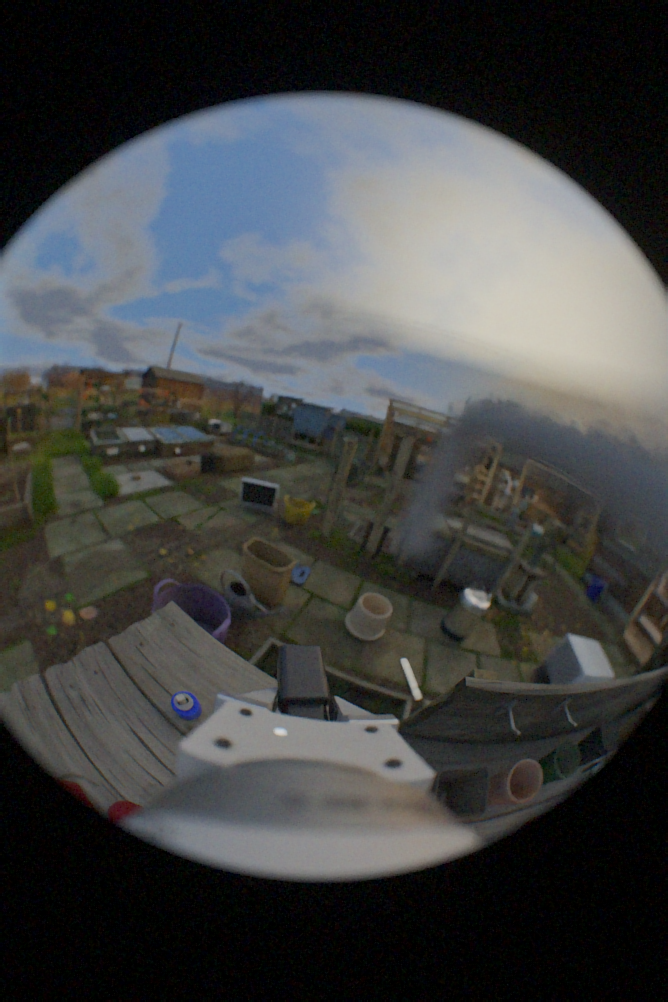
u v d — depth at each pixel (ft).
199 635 1.047
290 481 13.619
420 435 25.402
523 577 5.151
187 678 0.751
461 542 5.707
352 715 0.264
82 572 2.928
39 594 1.679
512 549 5.325
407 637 4.229
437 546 6.205
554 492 18.699
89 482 6.252
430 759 0.456
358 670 3.278
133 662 0.672
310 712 0.334
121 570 3.655
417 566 6.556
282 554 4.761
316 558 6.727
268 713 0.224
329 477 17.014
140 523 5.517
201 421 21.434
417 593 5.941
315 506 10.518
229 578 4.888
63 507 4.238
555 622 4.380
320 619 4.423
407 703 2.000
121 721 0.330
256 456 17.841
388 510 6.618
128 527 5.089
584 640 1.898
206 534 6.277
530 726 0.330
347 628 4.305
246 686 0.835
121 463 9.083
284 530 7.896
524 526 4.808
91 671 0.458
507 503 21.927
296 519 8.355
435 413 18.457
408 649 3.878
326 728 0.203
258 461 16.426
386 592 5.785
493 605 5.589
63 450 7.303
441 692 2.741
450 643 4.056
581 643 1.856
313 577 5.810
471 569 5.839
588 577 6.787
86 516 4.548
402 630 4.439
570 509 15.949
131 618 2.767
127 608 2.909
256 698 0.303
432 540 6.244
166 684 0.660
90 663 0.493
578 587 6.814
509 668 3.020
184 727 0.484
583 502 14.004
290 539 7.423
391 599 5.519
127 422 13.695
